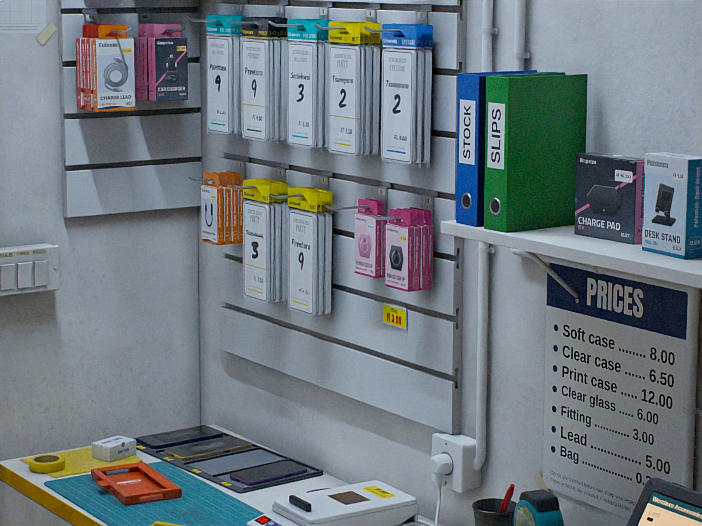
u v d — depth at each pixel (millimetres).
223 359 3468
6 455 3332
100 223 3375
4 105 3226
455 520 2861
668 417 2412
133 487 3072
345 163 2997
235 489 3071
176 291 3494
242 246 3321
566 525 2624
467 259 2766
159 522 2865
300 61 2994
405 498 2853
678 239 2214
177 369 3522
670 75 2350
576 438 2580
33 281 3253
